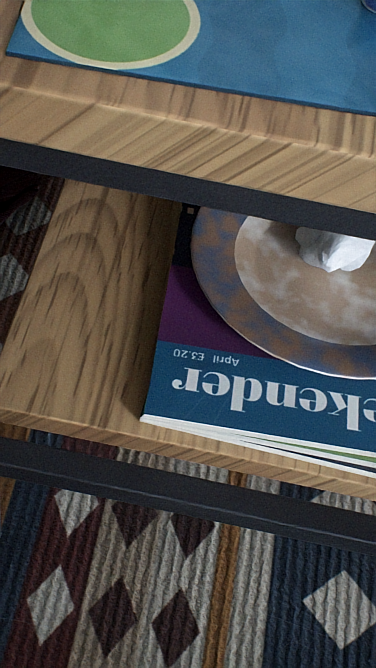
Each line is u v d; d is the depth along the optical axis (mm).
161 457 810
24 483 783
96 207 759
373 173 400
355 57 428
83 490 641
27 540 754
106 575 744
